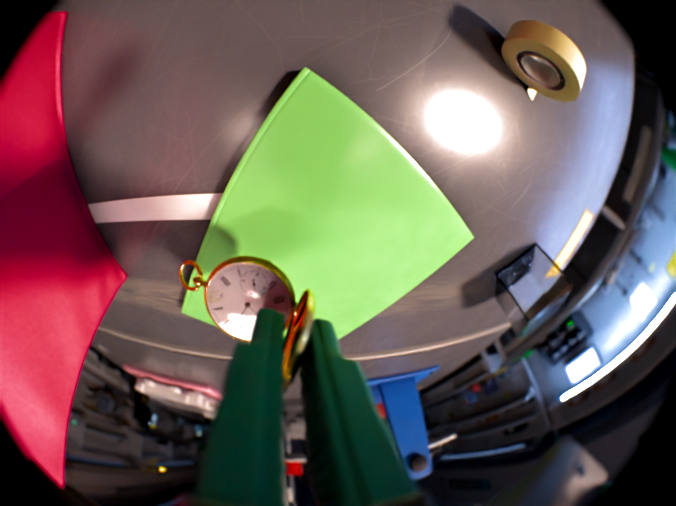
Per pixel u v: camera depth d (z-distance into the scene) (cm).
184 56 5.8
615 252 45.2
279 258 13.9
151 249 13.2
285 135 9.0
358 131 9.2
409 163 10.4
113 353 30.9
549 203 14.2
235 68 7.0
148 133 7.9
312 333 6.9
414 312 22.9
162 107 7.3
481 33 5.5
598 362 57.1
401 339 27.7
